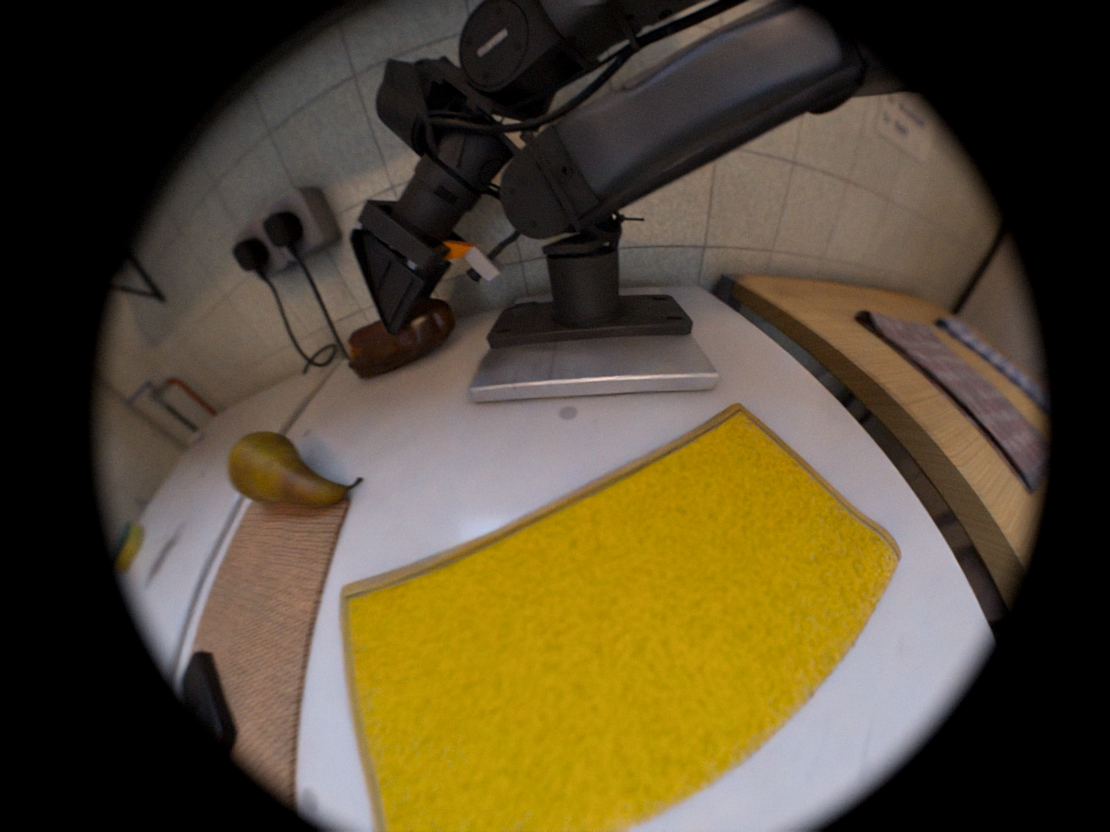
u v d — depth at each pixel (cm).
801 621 6.2
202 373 29.0
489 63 6.7
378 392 21.9
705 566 8.7
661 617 7.7
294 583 8.9
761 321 41.8
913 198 16.6
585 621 8.0
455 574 9.6
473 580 9.4
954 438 8.2
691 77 5.2
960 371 11.6
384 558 10.6
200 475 17.5
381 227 12.8
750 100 5.1
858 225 24.1
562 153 10.1
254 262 16.3
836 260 30.2
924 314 22.9
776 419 13.7
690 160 7.7
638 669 6.5
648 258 32.5
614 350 18.1
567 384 16.5
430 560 10.1
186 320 19.8
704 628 7.1
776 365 17.4
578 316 18.9
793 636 5.9
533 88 8.8
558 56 7.1
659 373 15.7
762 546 8.7
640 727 5.1
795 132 16.0
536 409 17.0
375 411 19.7
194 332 22.2
